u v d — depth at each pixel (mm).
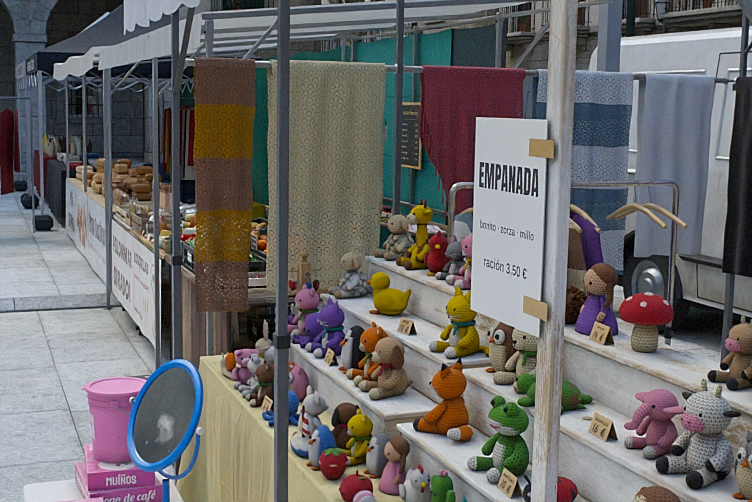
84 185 11153
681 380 2114
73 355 7346
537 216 1421
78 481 3451
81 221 11396
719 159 7105
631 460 2012
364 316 3358
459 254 3255
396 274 3537
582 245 3917
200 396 2980
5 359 7186
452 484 2297
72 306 8980
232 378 3447
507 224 1501
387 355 2873
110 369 6979
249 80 3832
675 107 4518
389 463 2567
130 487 3298
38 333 8017
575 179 4405
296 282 3883
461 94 4152
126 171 11221
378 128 4041
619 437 2154
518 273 1476
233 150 3832
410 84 8393
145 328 7230
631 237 8103
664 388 2176
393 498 2494
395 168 4099
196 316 5845
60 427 5710
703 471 1873
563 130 1371
